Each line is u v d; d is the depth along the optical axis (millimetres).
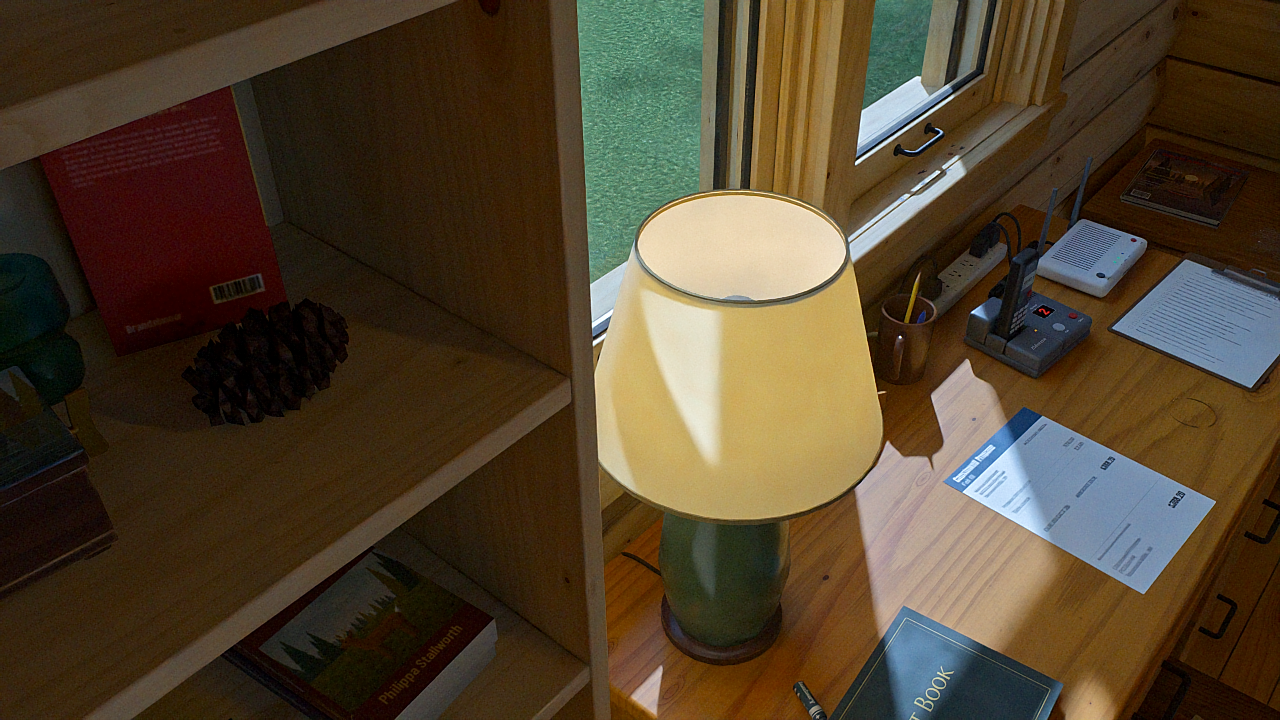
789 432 953
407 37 594
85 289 702
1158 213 2404
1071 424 1557
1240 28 2507
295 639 787
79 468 509
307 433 613
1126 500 1436
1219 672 2111
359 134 675
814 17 1324
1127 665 1233
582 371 652
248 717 790
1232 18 2510
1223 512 1418
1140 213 2405
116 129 596
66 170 595
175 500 572
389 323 695
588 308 631
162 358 668
